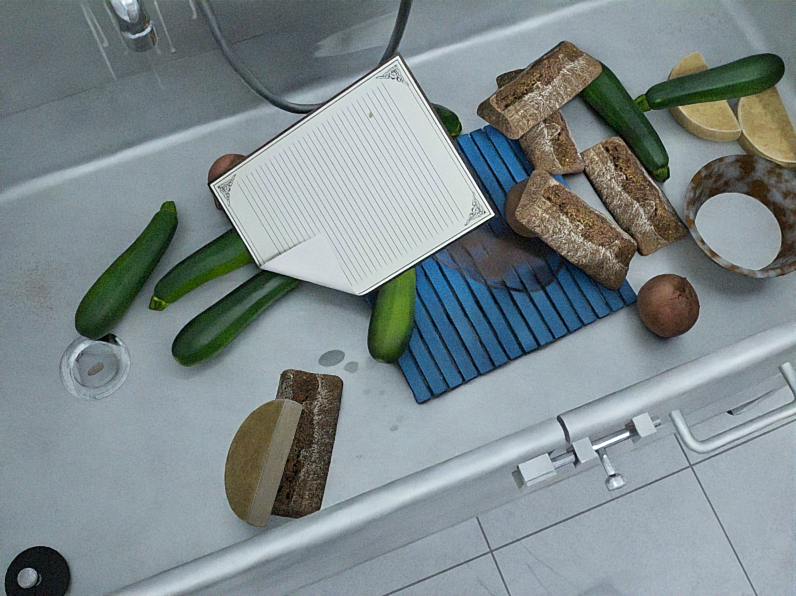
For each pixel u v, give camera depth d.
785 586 1.443
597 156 1.087
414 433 0.971
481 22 1.158
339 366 1.001
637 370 1.002
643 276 1.048
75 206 1.077
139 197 1.082
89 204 1.078
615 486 0.673
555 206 0.962
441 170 0.950
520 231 1.017
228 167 1.014
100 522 0.929
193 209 1.077
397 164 0.959
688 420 0.908
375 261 0.980
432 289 1.039
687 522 1.484
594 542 1.470
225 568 0.582
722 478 1.514
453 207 0.952
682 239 1.068
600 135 1.125
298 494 0.918
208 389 0.989
